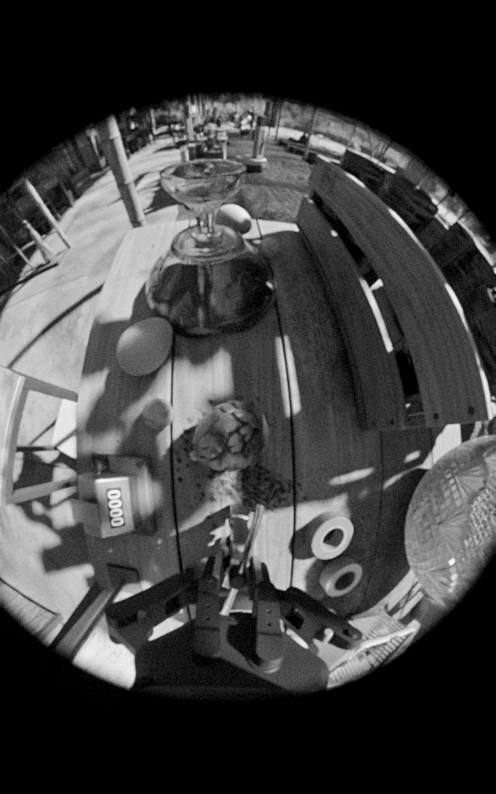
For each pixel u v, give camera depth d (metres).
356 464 0.216
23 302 1.168
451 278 0.113
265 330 0.247
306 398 0.231
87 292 1.171
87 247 1.299
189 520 0.198
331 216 0.203
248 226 0.252
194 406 0.224
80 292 1.172
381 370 0.169
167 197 1.499
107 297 0.253
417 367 0.120
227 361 0.236
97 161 1.800
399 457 0.218
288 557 0.190
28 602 0.525
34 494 0.354
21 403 0.310
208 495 0.205
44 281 1.216
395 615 0.148
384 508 0.203
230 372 0.233
